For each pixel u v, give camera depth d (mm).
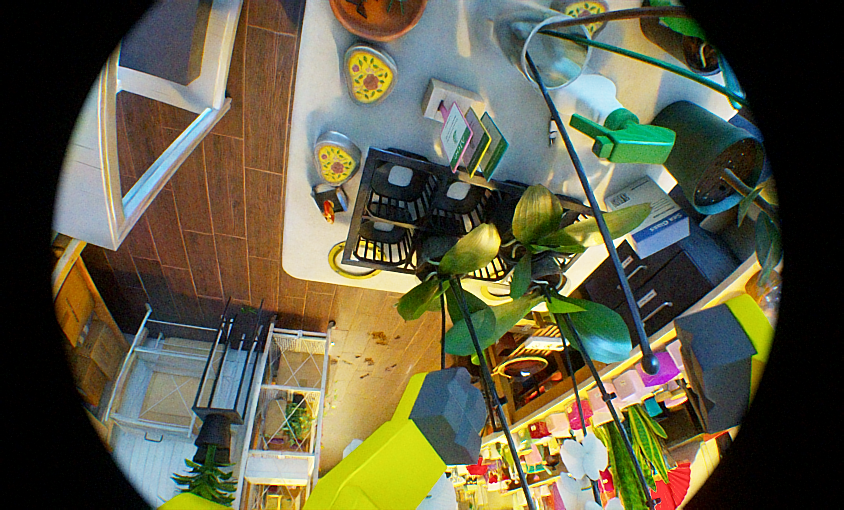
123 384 1779
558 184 597
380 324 2260
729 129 381
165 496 1563
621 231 463
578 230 476
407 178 561
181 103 941
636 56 207
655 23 356
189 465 1246
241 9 891
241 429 2007
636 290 1351
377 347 2499
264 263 1719
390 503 65
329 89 441
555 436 1834
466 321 514
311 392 1999
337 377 2845
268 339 1923
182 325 1948
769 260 329
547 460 2783
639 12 115
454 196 598
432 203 527
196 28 732
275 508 8530
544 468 2297
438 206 606
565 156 553
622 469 1397
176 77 798
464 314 522
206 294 1868
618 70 446
